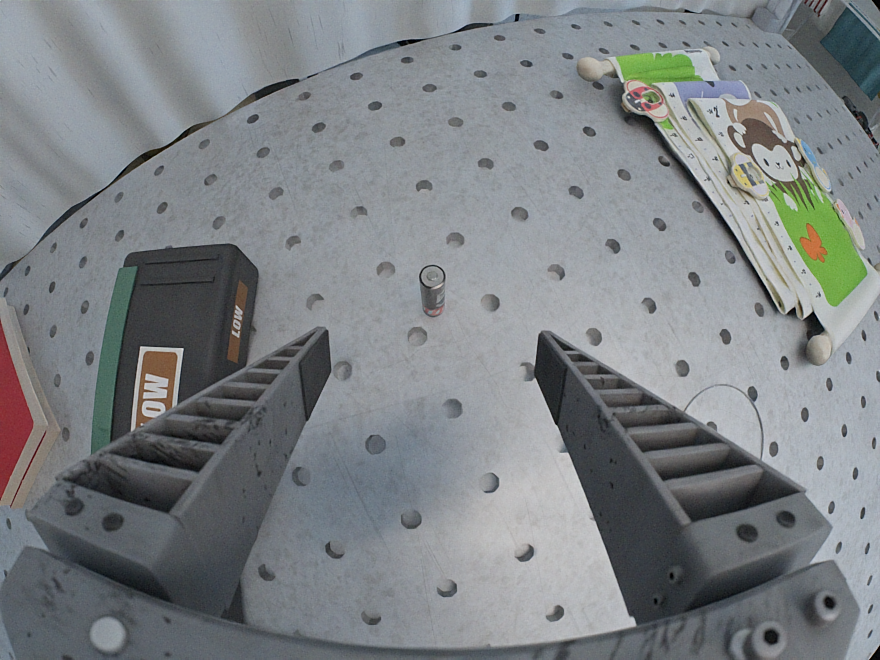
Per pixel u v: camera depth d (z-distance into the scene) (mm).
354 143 308
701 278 272
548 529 226
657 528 63
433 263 276
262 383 118
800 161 304
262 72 318
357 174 299
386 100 322
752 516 53
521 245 279
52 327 270
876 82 813
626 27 367
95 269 284
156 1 185
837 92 1280
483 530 227
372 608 213
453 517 230
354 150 306
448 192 292
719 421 241
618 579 74
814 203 286
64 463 234
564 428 126
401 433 245
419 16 322
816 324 259
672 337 259
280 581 217
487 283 272
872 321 258
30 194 254
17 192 239
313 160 304
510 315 265
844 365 247
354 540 226
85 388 253
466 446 242
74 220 302
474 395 251
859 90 1105
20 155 213
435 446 243
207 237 287
